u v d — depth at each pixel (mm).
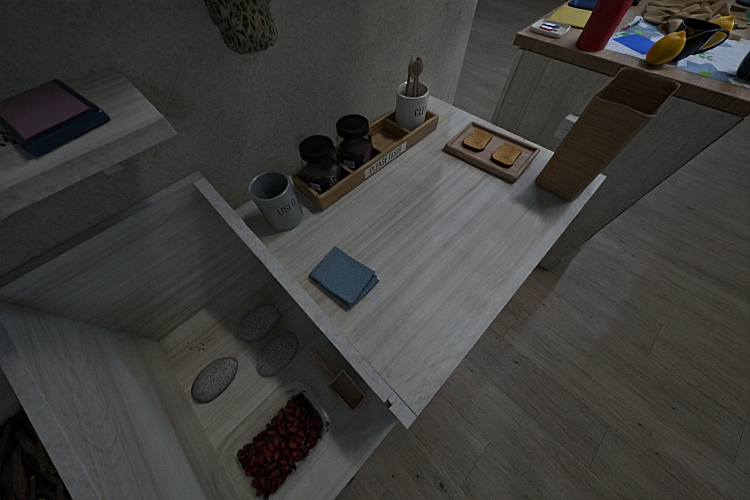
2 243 304
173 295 497
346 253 438
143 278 432
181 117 352
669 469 960
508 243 435
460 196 493
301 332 542
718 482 937
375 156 542
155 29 286
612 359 1157
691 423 1028
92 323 418
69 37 250
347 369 501
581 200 476
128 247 385
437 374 338
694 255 1402
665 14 852
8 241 307
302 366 508
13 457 361
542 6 3238
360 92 544
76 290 371
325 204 478
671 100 704
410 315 379
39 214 312
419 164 543
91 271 370
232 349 530
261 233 467
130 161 342
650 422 1035
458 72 757
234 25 273
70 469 261
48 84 238
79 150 205
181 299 517
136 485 293
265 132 450
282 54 393
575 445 1007
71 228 342
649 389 1093
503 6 3289
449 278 407
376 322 376
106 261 376
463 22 638
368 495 957
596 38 742
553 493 940
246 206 502
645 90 392
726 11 794
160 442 363
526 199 483
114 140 212
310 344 528
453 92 805
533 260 417
